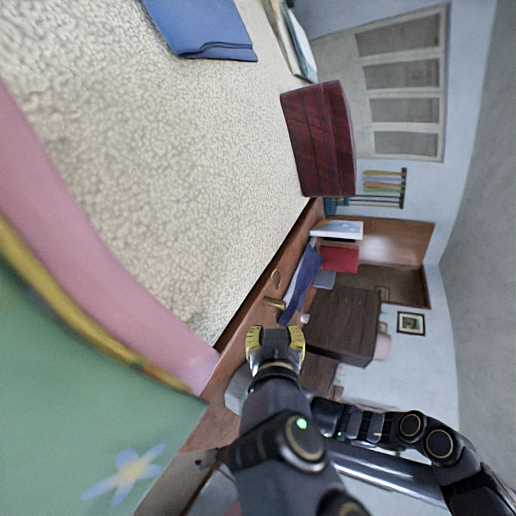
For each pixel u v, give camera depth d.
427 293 1.865
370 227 2.430
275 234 0.343
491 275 0.776
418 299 2.812
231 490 0.763
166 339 0.098
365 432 0.179
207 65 0.139
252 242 0.282
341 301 1.937
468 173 1.072
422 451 0.084
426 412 0.829
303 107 0.290
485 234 0.890
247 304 0.393
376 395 1.251
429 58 0.620
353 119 1.642
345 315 1.775
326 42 1.024
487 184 0.784
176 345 0.105
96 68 0.051
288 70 0.322
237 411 0.294
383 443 0.138
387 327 1.749
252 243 0.283
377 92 1.224
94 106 0.065
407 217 2.053
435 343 1.322
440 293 1.752
